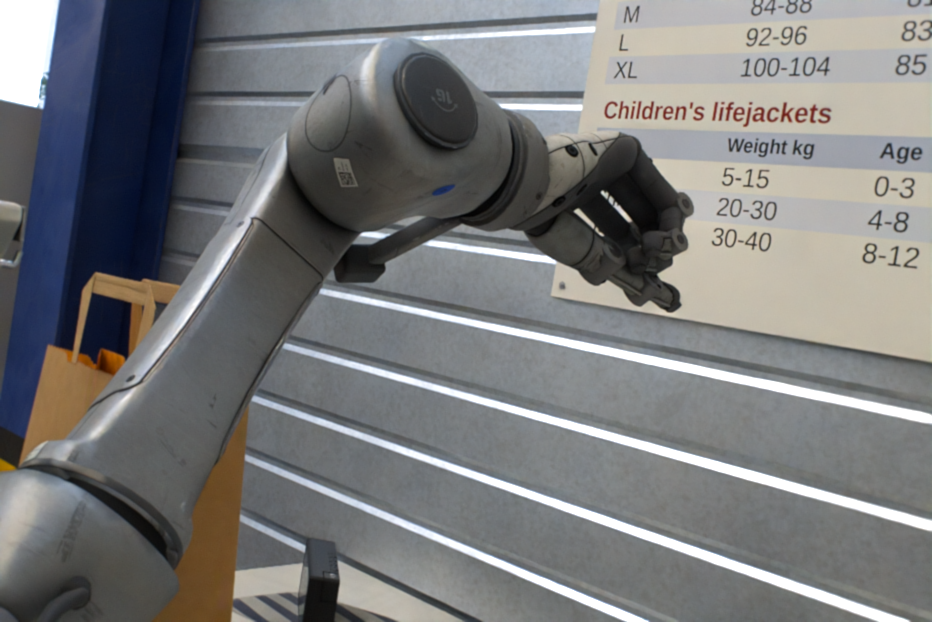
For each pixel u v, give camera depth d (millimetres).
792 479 949
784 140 969
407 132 479
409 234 578
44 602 360
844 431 915
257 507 1479
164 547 411
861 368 910
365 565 1318
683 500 1018
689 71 1046
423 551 1250
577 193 575
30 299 1668
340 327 1389
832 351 929
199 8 1697
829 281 928
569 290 1125
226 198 1598
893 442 886
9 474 387
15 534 361
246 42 1605
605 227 672
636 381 1066
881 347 892
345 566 1322
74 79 1629
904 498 876
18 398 1668
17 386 1674
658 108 1067
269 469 1469
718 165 1014
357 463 1344
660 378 1047
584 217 1120
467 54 1271
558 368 1136
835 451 919
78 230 1682
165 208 1703
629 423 1067
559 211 585
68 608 356
